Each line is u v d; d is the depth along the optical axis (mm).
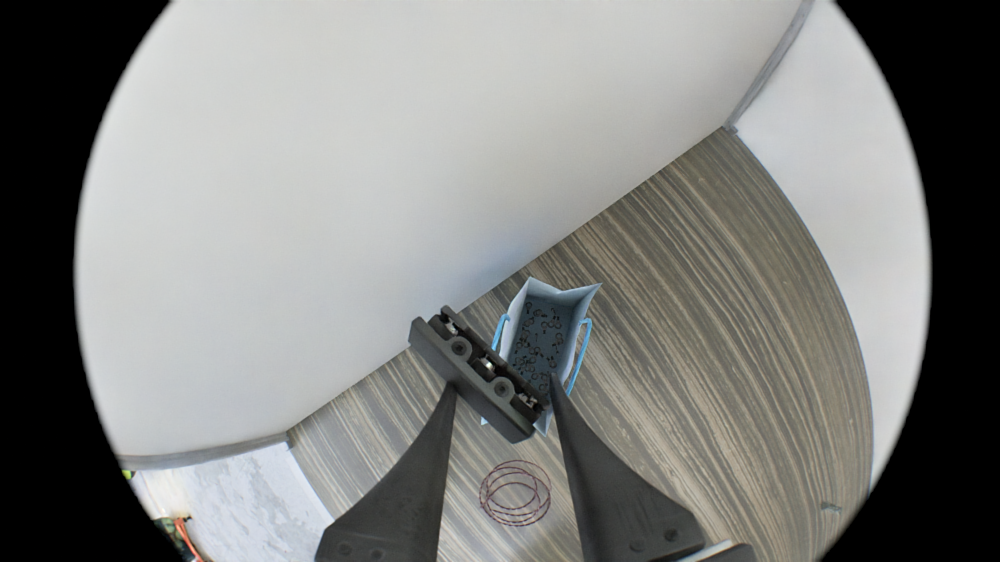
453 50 120
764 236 555
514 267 539
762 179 588
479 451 503
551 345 540
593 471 87
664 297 545
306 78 89
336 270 212
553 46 150
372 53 98
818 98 333
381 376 546
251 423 351
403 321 412
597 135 288
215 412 242
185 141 67
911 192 159
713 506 431
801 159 471
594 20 144
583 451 97
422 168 182
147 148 53
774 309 517
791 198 559
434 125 157
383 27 91
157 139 55
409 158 167
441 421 118
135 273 77
